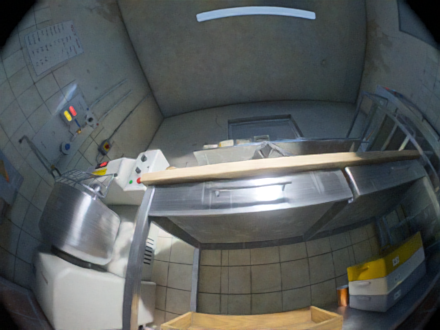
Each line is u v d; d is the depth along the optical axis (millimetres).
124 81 1301
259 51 1501
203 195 464
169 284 838
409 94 525
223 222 517
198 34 1327
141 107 1755
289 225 562
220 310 687
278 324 414
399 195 412
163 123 2290
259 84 1914
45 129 484
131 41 1252
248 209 407
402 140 564
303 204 379
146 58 1527
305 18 952
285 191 417
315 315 358
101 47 818
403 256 203
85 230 427
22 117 253
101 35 735
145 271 780
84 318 208
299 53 1420
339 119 1595
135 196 753
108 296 398
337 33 961
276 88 1935
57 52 342
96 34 662
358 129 1413
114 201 885
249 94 2062
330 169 425
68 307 172
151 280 863
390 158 354
